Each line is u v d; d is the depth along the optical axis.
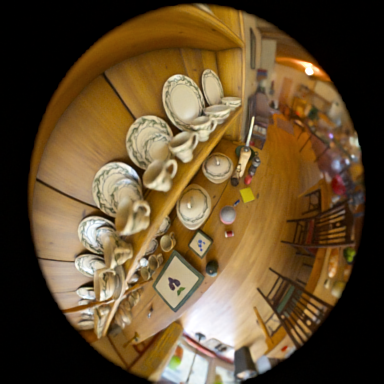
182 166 0.230
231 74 0.190
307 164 0.945
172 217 0.503
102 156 0.116
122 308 0.229
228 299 0.760
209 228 0.417
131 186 0.202
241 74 0.166
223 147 0.600
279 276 0.508
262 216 1.094
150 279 0.360
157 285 0.313
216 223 0.416
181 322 0.686
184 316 0.748
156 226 0.197
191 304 0.271
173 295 0.277
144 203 0.146
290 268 0.580
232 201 0.432
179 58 0.091
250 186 0.428
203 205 0.389
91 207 0.121
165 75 0.115
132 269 0.164
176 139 0.205
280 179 1.164
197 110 0.267
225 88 0.278
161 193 0.216
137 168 0.224
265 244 0.924
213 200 0.467
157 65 0.079
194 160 0.225
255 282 0.748
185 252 0.402
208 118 0.203
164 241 0.413
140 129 0.170
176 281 0.307
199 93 0.221
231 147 0.578
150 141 0.206
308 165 0.925
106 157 0.127
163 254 0.427
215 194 0.477
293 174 1.069
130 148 0.168
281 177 1.167
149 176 0.188
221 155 0.478
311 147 0.883
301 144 1.150
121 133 0.134
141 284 0.288
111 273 0.120
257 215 1.130
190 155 0.215
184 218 0.399
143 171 0.249
